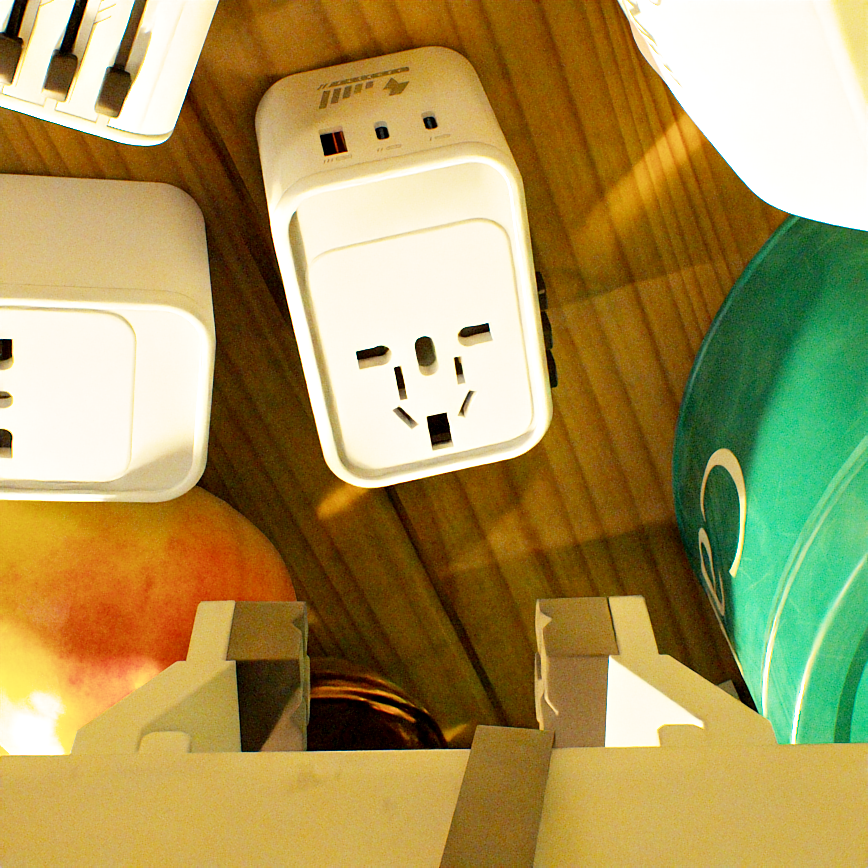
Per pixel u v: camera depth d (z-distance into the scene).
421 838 0.171
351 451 0.370
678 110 0.394
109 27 0.309
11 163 0.375
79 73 0.313
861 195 0.251
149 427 0.358
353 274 0.345
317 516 0.443
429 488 0.443
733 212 0.411
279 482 0.435
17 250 0.348
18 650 0.369
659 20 0.267
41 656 0.367
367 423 0.366
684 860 0.168
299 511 0.441
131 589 0.369
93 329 0.343
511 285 0.353
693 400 0.433
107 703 0.373
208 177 0.385
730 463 0.406
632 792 0.177
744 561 0.397
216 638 0.221
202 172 0.384
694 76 0.268
